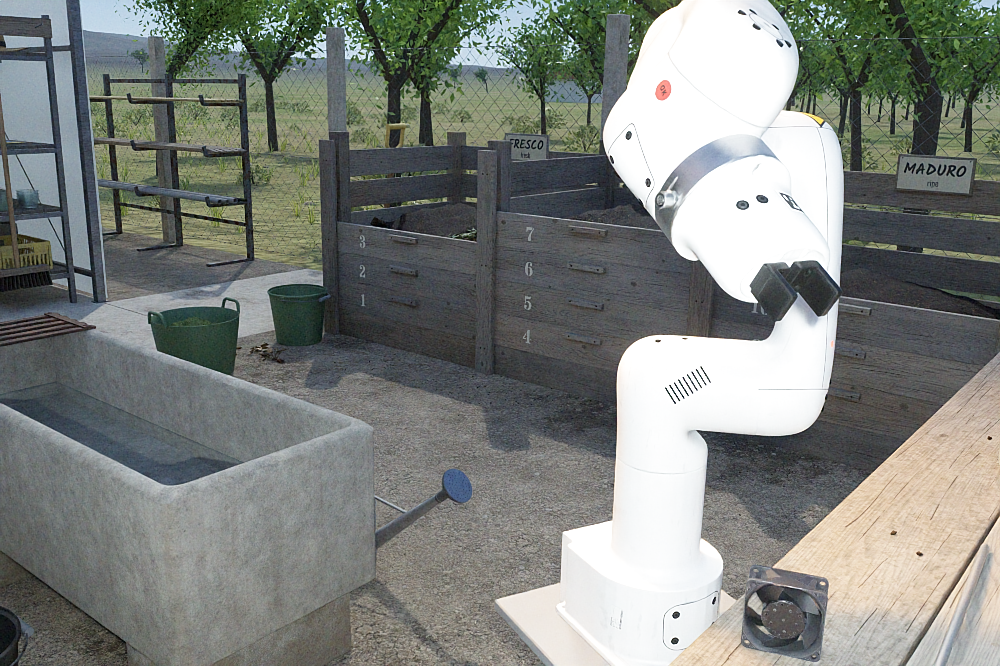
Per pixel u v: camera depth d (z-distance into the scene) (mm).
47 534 1883
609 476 3056
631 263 3587
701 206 500
